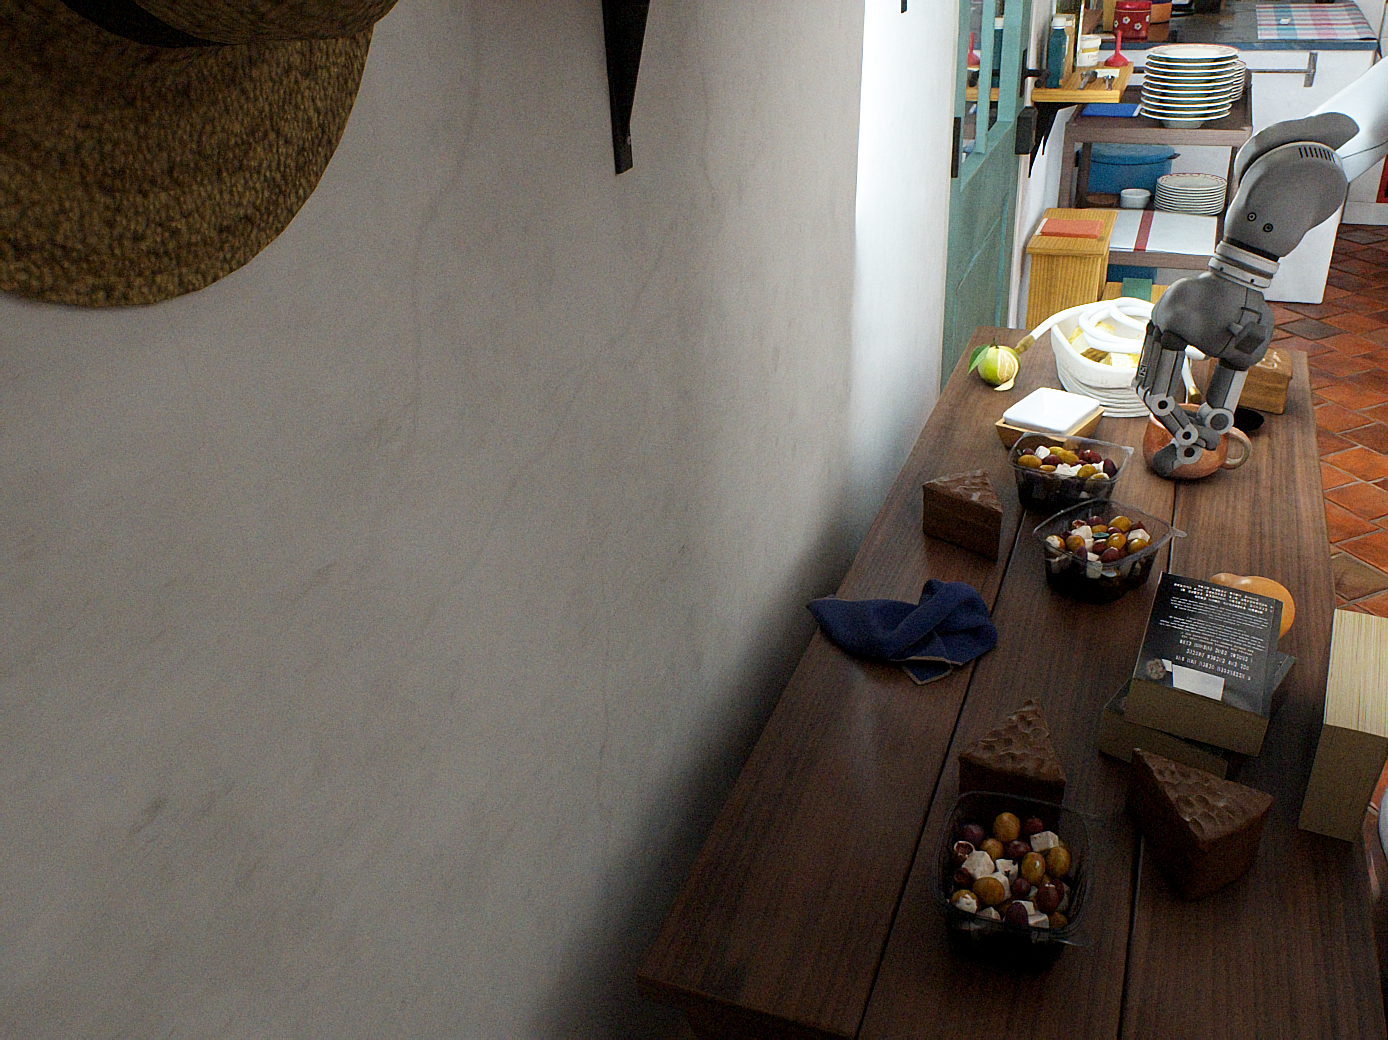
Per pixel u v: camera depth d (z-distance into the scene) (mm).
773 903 929
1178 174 3757
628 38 818
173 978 549
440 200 662
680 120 952
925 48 1732
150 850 525
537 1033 934
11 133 401
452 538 721
